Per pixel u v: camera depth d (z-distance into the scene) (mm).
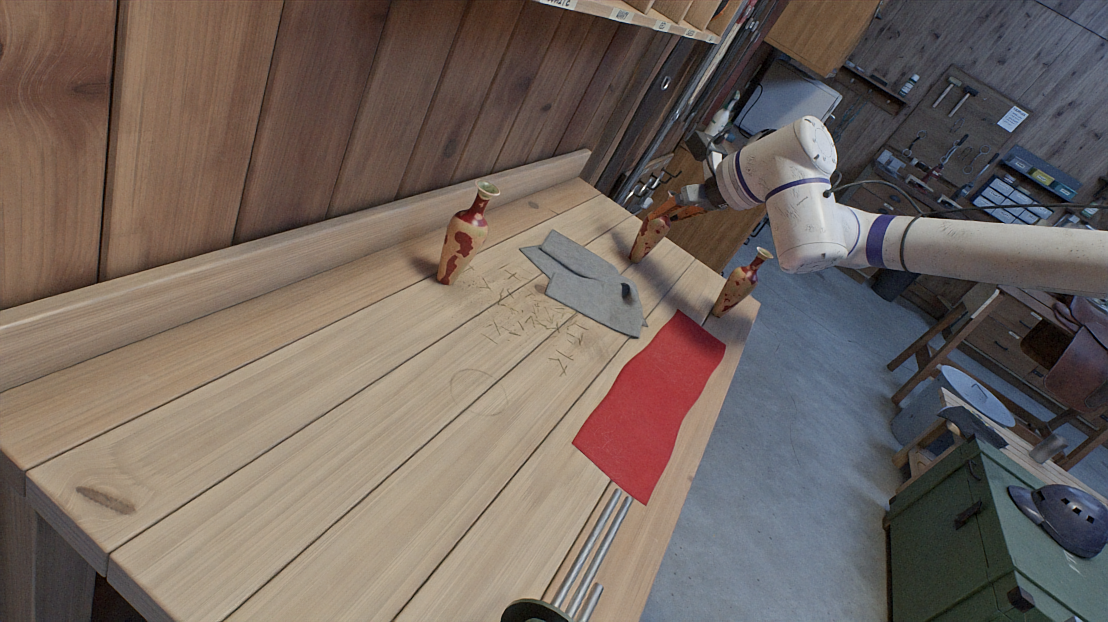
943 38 4998
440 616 489
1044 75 4808
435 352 730
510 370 777
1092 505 1943
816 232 887
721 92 2205
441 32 683
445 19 675
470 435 654
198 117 484
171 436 500
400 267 831
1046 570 1795
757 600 1880
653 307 1100
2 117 368
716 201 1048
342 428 584
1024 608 1626
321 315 689
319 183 668
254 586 442
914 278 5236
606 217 1332
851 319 4493
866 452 2976
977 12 4852
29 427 454
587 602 500
